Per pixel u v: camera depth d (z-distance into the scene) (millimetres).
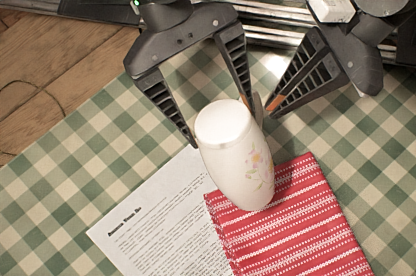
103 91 1071
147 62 743
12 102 1405
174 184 1009
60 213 993
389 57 1068
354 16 699
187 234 979
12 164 1024
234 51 800
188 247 971
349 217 986
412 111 1052
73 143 1037
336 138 1036
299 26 1115
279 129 1042
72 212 994
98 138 1040
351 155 1024
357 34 718
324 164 1019
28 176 1016
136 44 753
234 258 950
